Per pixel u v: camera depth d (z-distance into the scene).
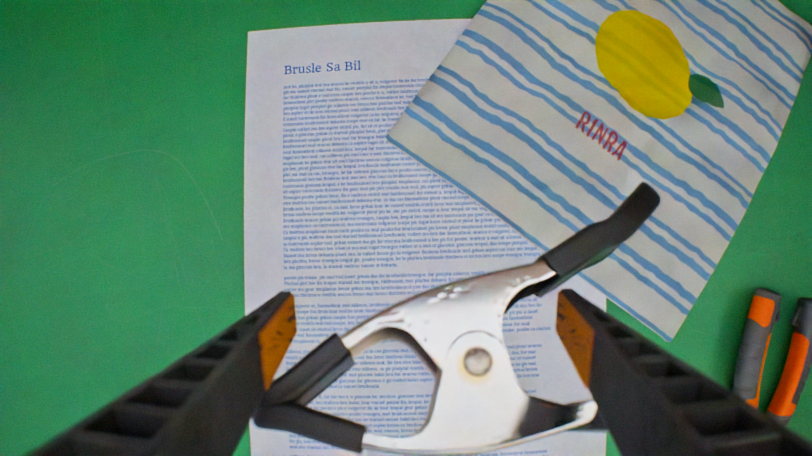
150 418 0.093
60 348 0.363
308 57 0.372
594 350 0.132
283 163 0.366
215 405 0.107
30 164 0.379
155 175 0.371
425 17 0.370
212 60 0.377
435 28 0.369
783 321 0.334
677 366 0.106
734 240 0.343
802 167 0.344
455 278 0.352
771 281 0.338
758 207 0.343
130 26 0.384
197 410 0.098
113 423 0.093
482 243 0.353
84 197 0.373
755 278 0.339
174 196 0.368
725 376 0.334
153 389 0.105
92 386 0.359
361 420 0.346
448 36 0.368
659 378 0.110
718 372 0.334
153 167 0.372
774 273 0.338
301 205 0.362
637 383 0.102
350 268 0.356
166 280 0.363
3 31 0.393
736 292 0.339
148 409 0.094
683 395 0.098
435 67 0.366
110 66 0.382
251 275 0.360
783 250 0.339
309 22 0.375
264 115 0.370
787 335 0.333
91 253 0.368
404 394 0.346
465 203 0.356
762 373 0.332
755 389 0.308
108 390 0.358
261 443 0.348
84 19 0.388
